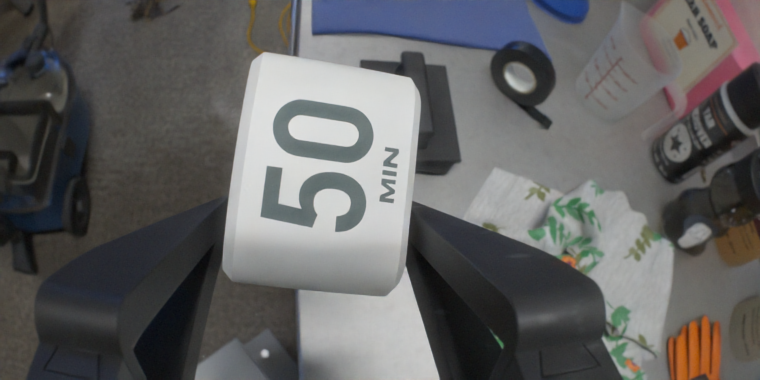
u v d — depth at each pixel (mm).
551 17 570
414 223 128
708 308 446
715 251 482
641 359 391
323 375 348
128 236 94
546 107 502
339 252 117
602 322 77
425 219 121
